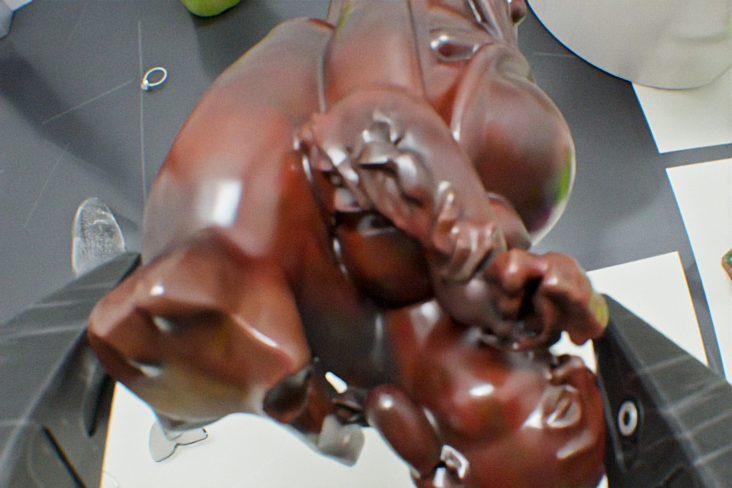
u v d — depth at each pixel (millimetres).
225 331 70
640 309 384
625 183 402
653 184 402
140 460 361
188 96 414
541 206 111
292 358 71
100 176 401
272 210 84
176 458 362
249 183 82
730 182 404
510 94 104
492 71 105
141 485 357
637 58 382
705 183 404
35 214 395
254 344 71
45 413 58
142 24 431
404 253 90
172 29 428
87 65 423
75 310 75
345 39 97
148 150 405
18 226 394
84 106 415
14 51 431
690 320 383
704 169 406
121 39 428
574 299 72
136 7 435
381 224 89
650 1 313
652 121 413
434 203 80
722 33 322
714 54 355
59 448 62
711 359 378
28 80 423
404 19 95
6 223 394
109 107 414
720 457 67
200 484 359
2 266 387
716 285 388
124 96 416
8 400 55
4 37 436
